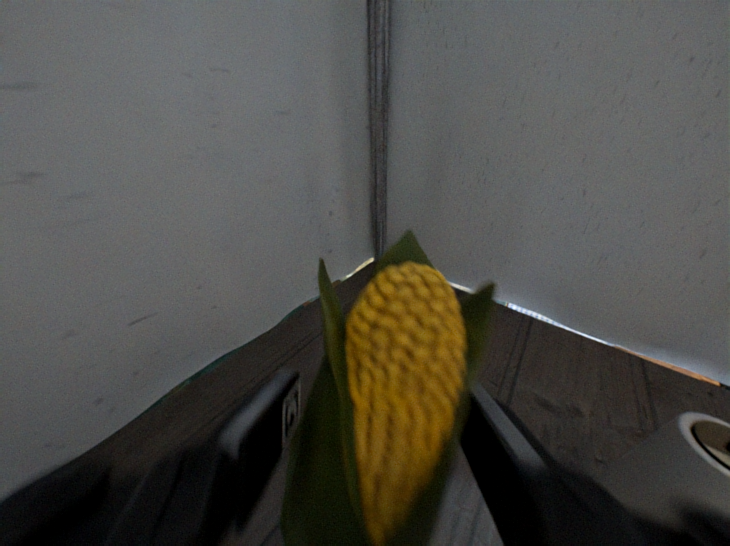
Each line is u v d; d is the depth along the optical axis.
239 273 0.434
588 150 0.386
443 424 0.063
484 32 0.399
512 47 0.387
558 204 0.442
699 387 0.400
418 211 0.645
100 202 0.278
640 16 0.303
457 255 0.617
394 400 0.059
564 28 0.348
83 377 0.311
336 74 0.463
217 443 0.051
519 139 0.437
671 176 0.342
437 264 0.663
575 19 0.337
